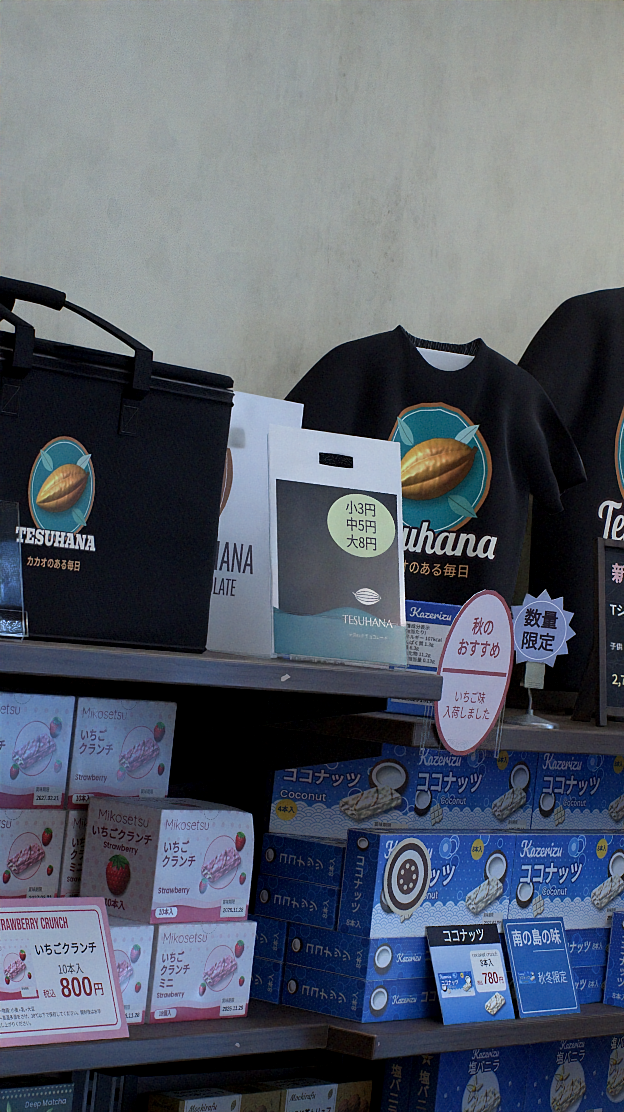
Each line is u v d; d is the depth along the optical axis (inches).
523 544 136.68
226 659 95.20
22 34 107.69
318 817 113.19
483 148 131.69
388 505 104.49
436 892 111.81
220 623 106.93
